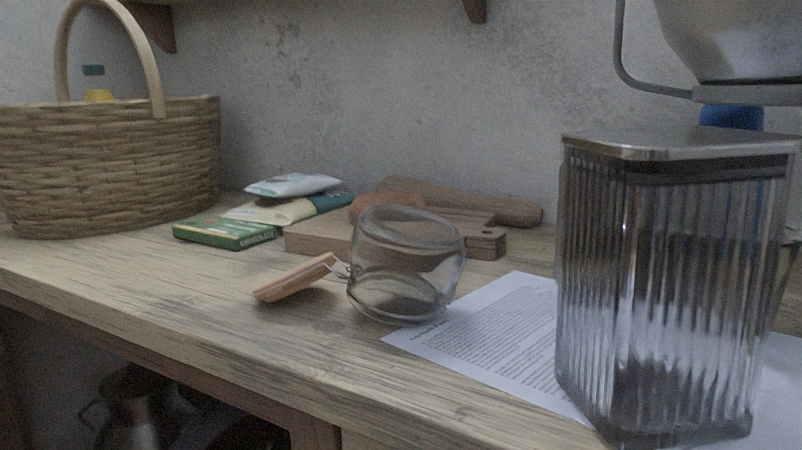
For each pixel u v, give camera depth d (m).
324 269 0.560
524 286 0.610
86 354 1.319
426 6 0.906
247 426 0.981
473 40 0.875
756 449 0.334
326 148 1.104
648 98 0.753
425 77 0.939
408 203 0.754
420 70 0.941
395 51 0.960
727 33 0.373
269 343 0.499
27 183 0.842
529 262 0.691
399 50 0.955
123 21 0.881
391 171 1.027
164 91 1.357
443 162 0.960
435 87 0.933
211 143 1.034
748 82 0.391
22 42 1.131
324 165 1.118
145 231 0.919
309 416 0.499
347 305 0.578
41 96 1.172
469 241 0.707
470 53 0.883
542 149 0.854
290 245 0.766
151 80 0.880
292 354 0.476
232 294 0.621
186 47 1.270
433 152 0.966
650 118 0.758
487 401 0.396
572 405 0.386
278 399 0.469
